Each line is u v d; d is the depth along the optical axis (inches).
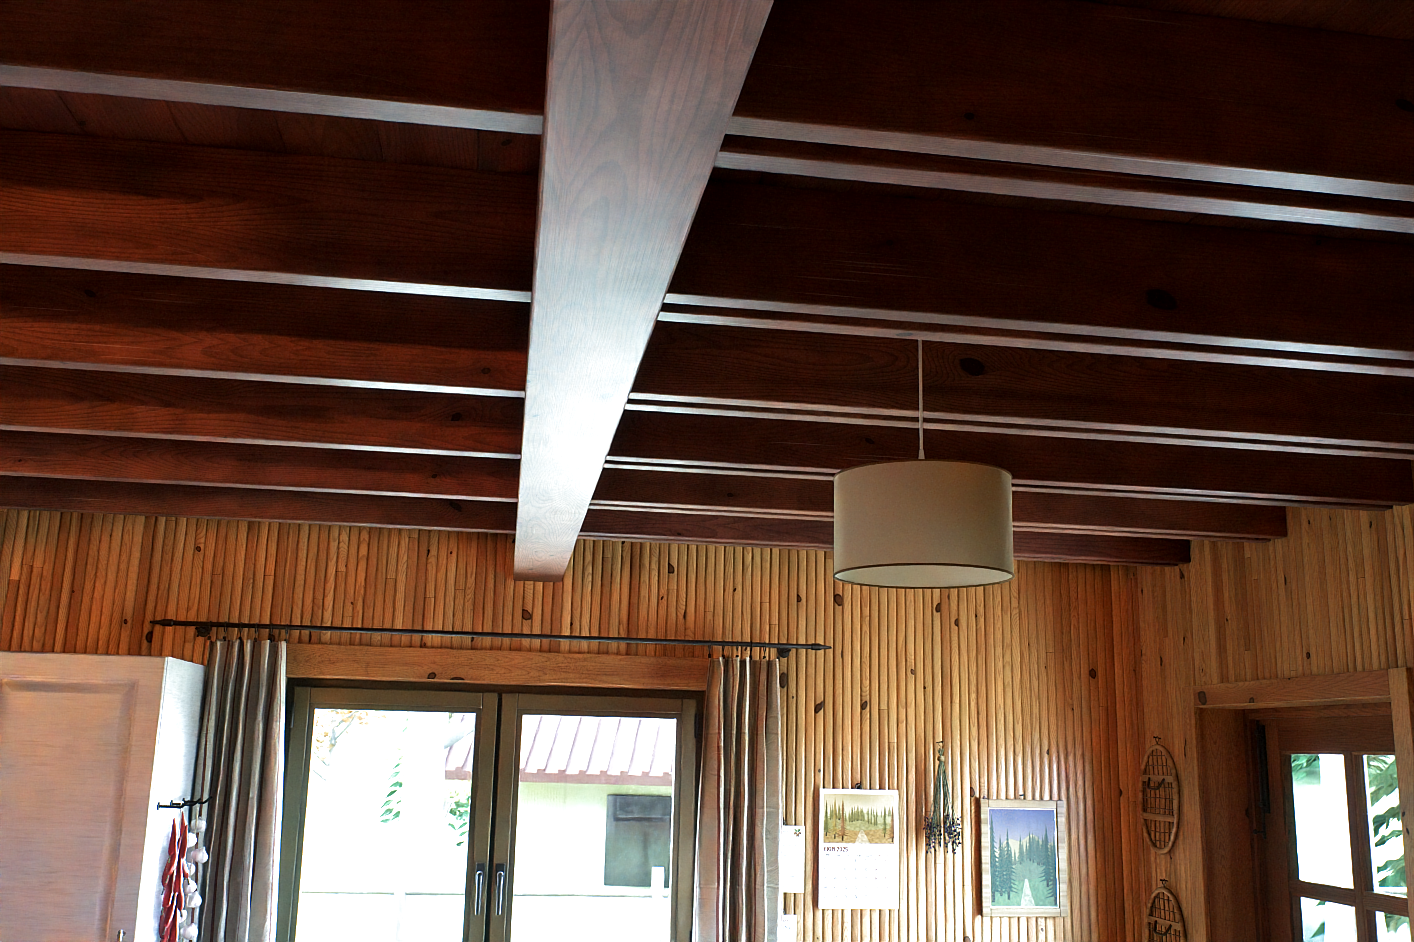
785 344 94.04
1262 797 155.86
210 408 108.49
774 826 161.60
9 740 132.13
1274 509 143.84
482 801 161.62
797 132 52.44
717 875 157.65
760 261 72.53
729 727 163.04
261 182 70.41
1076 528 141.30
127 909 130.58
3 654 133.69
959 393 95.42
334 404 110.22
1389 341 78.02
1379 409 100.83
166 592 159.37
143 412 107.55
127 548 159.66
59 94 65.17
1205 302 76.54
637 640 163.13
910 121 52.31
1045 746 173.11
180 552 160.59
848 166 55.38
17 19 48.80
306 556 163.14
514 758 163.63
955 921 166.40
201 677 152.39
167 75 49.30
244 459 128.50
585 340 67.35
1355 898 139.14
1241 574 151.99
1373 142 55.72
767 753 163.84
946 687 172.62
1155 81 54.58
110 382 107.62
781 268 72.65
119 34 49.32
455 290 71.71
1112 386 97.54
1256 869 155.37
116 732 133.92
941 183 56.80
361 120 67.17
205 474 127.60
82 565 158.40
